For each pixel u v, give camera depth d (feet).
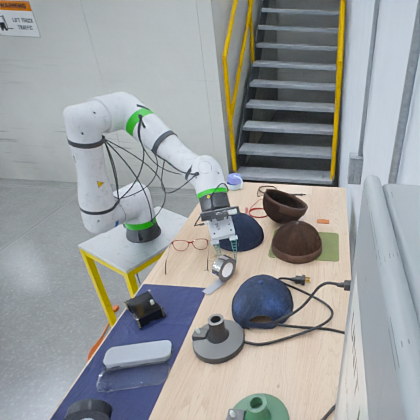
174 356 3.012
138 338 3.158
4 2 9.293
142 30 9.486
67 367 6.074
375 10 3.788
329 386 2.829
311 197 5.623
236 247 3.938
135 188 5.021
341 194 5.752
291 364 2.989
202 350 2.989
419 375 0.271
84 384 2.764
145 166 11.672
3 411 5.394
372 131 3.888
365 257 0.519
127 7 9.213
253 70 13.620
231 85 11.389
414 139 2.007
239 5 11.791
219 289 3.740
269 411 2.530
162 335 3.196
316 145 16.287
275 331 3.286
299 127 12.546
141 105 4.268
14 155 11.710
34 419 5.309
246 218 4.393
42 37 9.712
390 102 2.858
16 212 10.330
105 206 4.449
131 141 11.222
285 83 13.256
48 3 9.260
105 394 2.700
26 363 6.111
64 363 6.138
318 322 3.399
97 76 10.196
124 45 9.711
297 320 3.411
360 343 0.512
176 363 2.957
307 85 13.077
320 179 11.665
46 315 7.044
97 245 5.204
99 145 4.028
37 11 9.374
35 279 7.925
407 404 0.256
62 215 10.281
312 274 4.005
